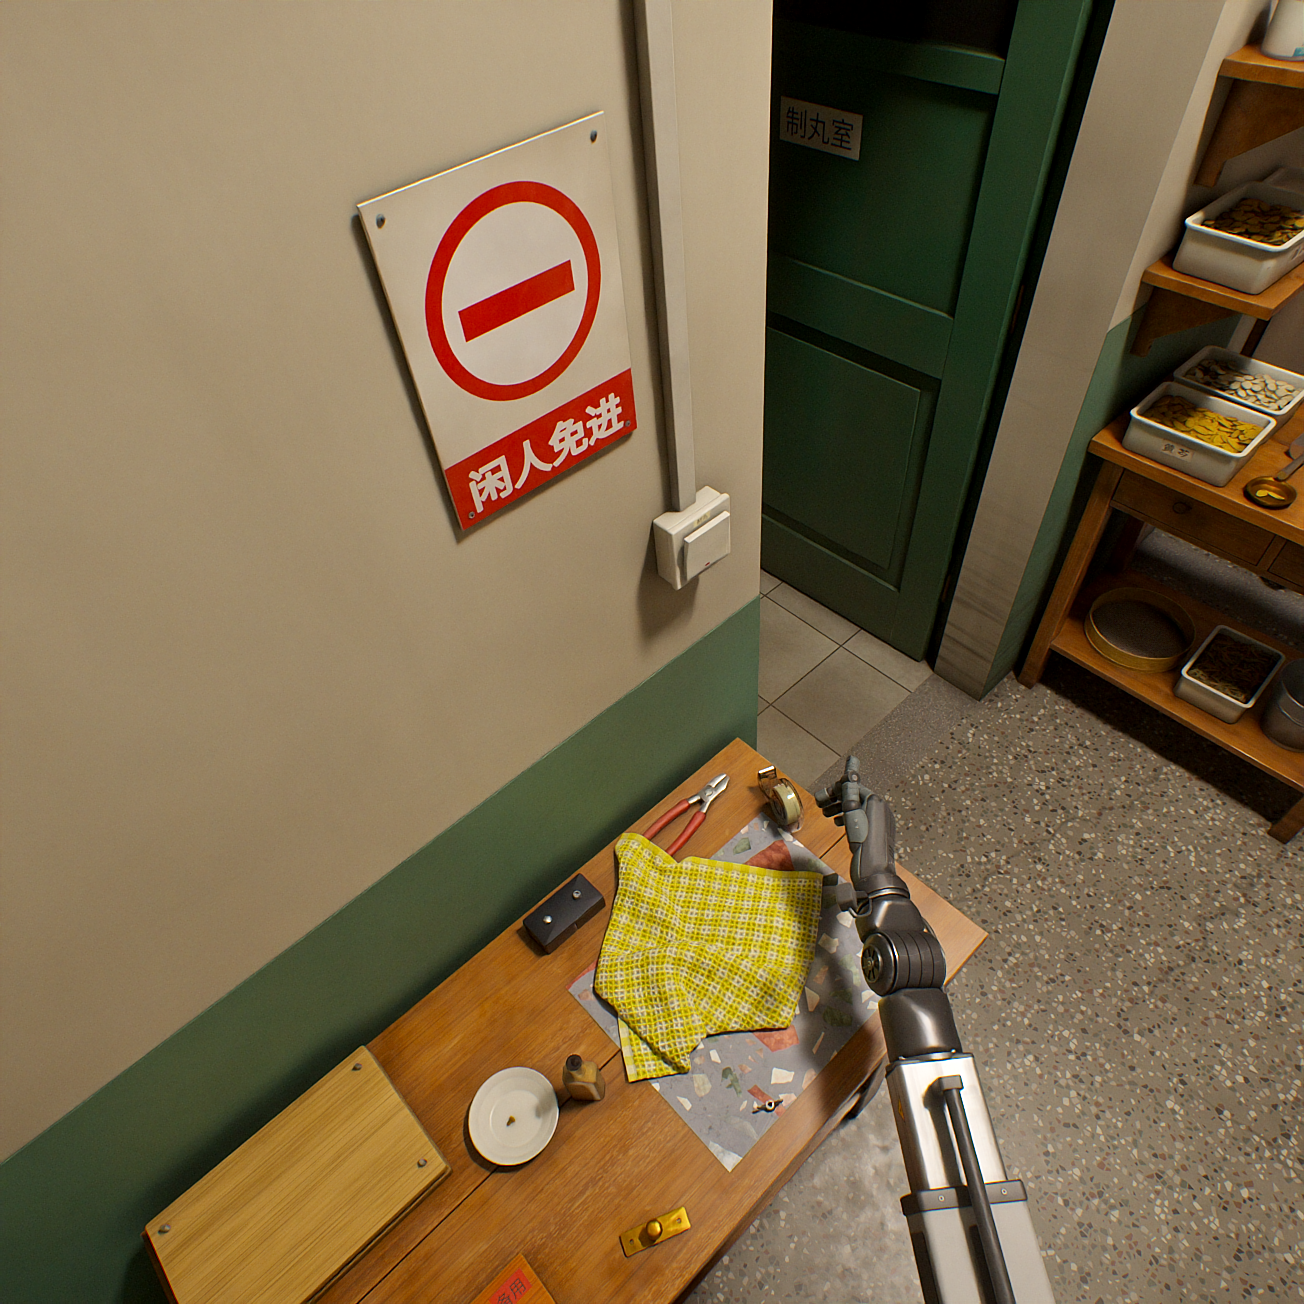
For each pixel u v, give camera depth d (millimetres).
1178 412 1730
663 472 891
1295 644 2437
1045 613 2193
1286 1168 1635
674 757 1263
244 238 504
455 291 610
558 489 799
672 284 738
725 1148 975
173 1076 872
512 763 989
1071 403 1666
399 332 598
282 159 495
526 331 670
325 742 769
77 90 419
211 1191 947
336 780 805
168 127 451
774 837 1224
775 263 1989
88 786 628
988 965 1915
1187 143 1335
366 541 682
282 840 799
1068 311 1567
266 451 584
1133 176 1366
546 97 584
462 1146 993
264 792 751
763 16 669
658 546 943
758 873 1187
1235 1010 1821
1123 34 1272
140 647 598
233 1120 989
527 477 756
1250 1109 1701
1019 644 2339
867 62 1565
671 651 1097
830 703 2408
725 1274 1582
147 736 640
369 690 772
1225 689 2028
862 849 984
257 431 572
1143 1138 1680
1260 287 1405
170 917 754
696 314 798
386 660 766
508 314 651
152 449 532
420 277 586
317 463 615
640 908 1147
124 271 472
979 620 2196
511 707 931
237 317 525
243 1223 925
